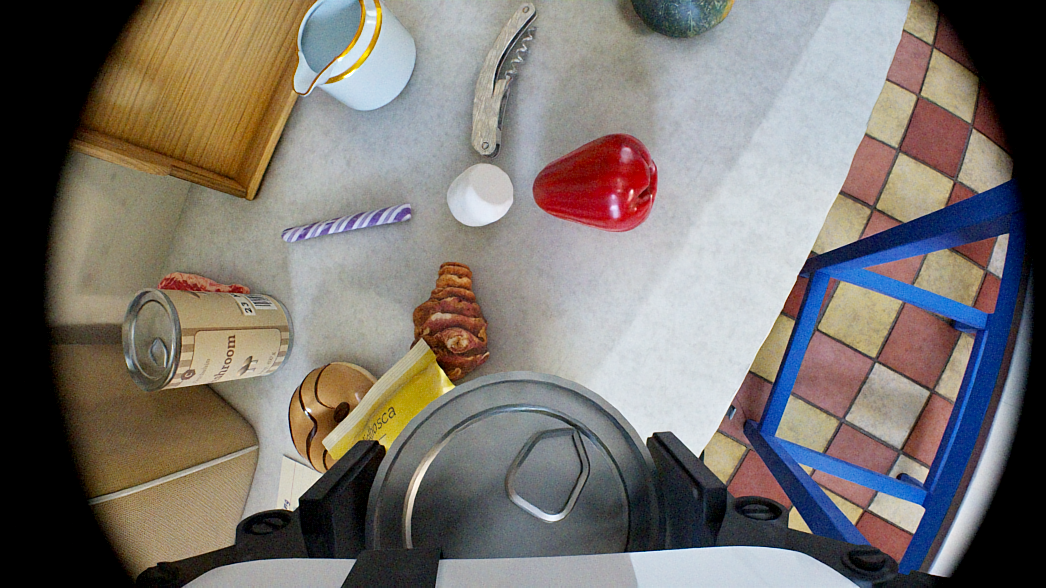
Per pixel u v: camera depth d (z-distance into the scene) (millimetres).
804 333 831
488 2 337
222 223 408
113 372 336
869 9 260
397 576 54
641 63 303
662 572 55
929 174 881
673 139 296
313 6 304
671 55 297
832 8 268
